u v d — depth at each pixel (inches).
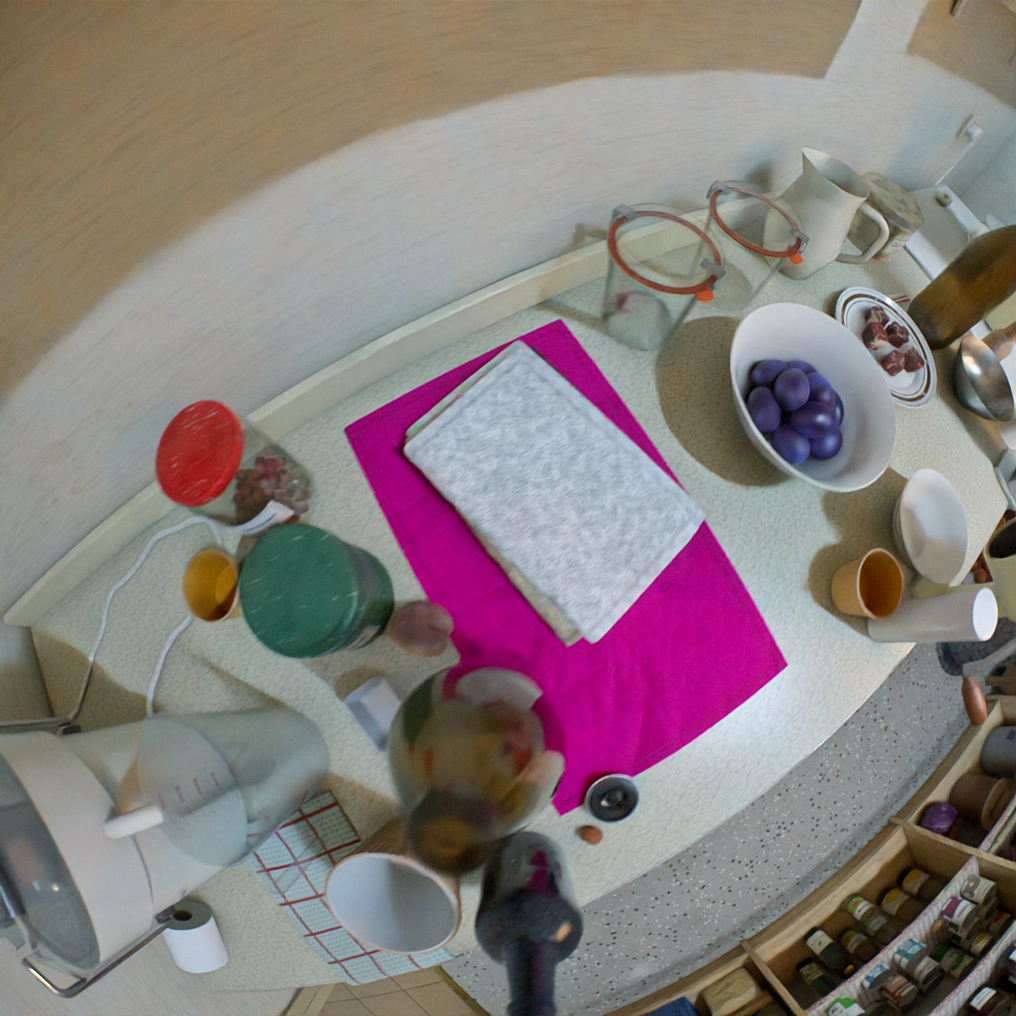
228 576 15.77
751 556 16.16
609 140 12.58
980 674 43.98
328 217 10.60
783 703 14.65
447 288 16.20
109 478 13.26
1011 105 14.50
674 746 14.35
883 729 43.32
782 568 16.02
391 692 14.91
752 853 40.06
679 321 18.85
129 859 6.62
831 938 31.85
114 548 15.73
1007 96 13.09
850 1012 15.43
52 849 5.33
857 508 16.61
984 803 28.98
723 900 38.33
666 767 14.19
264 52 5.42
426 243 13.56
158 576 15.92
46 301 6.64
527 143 11.47
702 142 14.18
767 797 42.08
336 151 8.83
